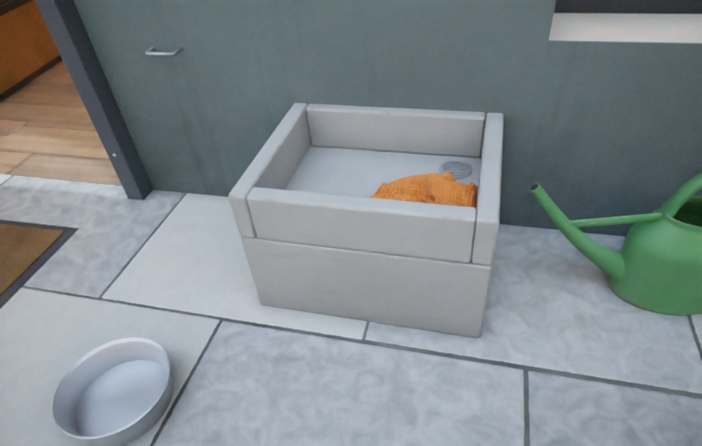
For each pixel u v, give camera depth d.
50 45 2.197
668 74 0.886
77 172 1.517
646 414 0.813
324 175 1.059
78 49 1.104
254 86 1.110
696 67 0.868
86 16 1.095
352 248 0.868
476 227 0.772
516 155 1.066
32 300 1.111
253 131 1.193
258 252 0.937
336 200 0.824
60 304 1.096
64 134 1.716
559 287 1.033
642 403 0.828
